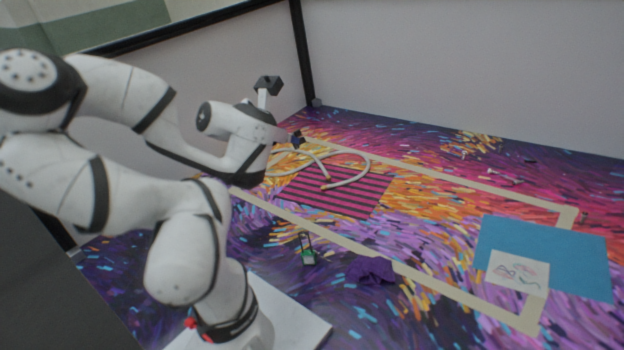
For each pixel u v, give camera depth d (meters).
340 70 1.676
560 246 0.885
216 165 0.733
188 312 0.906
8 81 0.465
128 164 1.257
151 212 0.585
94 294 2.062
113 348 1.741
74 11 2.150
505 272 0.849
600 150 1.147
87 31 2.228
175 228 0.547
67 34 2.154
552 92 1.150
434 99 1.436
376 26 1.436
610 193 1.007
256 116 0.735
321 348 0.769
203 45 1.355
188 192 0.604
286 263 0.990
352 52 1.578
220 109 0.753
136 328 0.892
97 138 1.158
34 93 0.479
